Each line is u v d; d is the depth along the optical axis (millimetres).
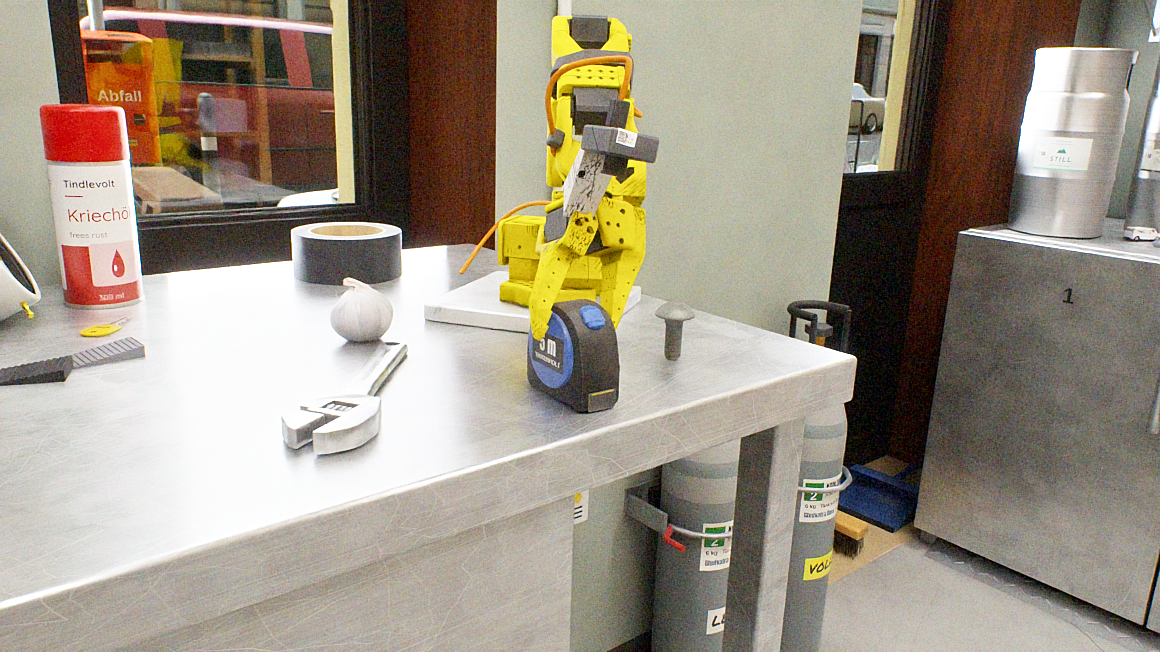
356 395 552
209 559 402
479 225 1215
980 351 1981
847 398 727
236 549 409
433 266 1008
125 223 778
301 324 755
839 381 713
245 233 1203
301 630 456
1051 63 1871
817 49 1535
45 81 822
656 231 1384
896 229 2496
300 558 432
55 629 366
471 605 528
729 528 1416
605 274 616
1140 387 1739
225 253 1192
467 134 1205
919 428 2643
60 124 732
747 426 646
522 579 550
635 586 1556
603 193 576
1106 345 1776
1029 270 1871
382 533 460
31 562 380
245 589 417
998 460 1986
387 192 1325
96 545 396
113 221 767
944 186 2473
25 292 703
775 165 1535
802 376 677
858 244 2389
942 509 2112
